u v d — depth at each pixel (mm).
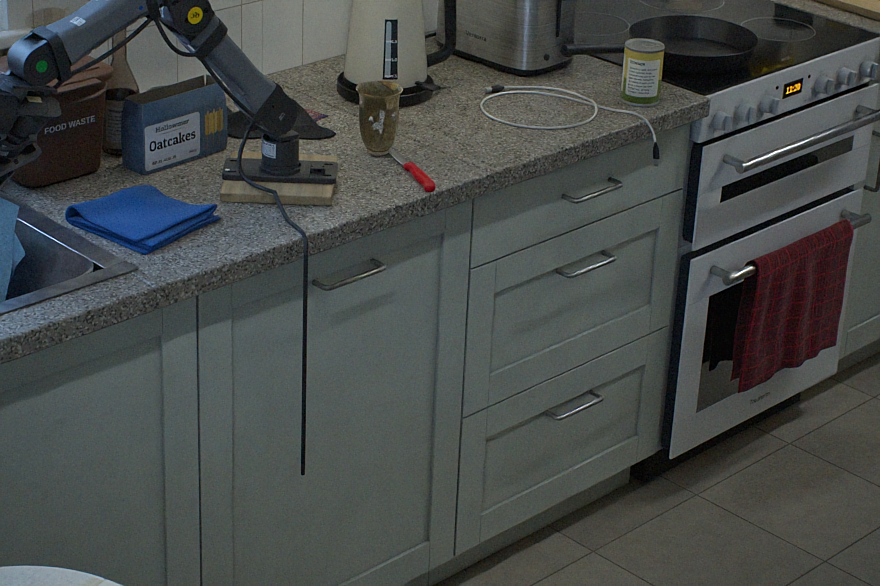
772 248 4003
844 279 4118
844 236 4054
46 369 2772
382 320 3267
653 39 3936
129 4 2844
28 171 3105
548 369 3644
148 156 3181
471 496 3608
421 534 3550
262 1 3590
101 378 2862
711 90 3686
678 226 3788
